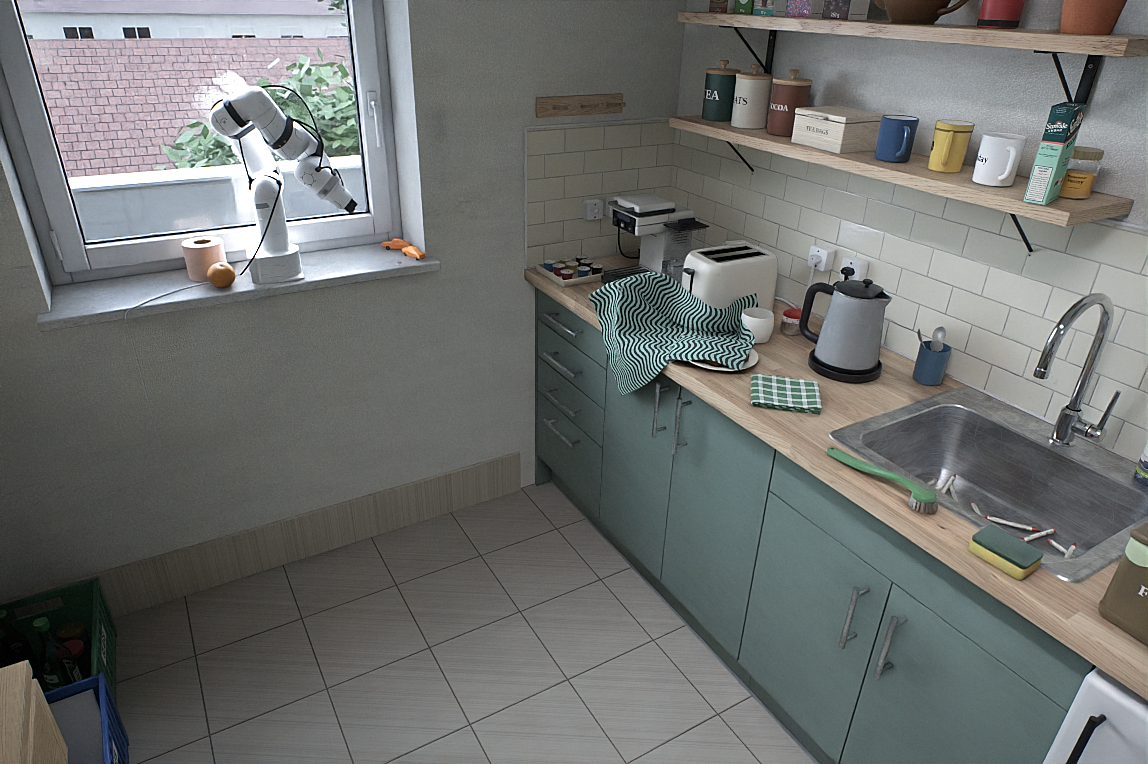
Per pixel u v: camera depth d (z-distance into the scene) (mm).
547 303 2552
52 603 2197
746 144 2037
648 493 2246
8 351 1887
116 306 1940
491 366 2658
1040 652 1252
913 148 1865
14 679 1147
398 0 2077
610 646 2266
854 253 2079
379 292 2327
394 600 2412
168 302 1977
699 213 2612
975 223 1760
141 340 2035
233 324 2142
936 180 1585
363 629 2300
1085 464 1555
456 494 2802
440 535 2703
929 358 1828
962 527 1361
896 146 1723
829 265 2146
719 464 1909
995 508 1698
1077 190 1449
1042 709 1272
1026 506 1673
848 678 1669
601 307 2157
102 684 1798
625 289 2100
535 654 2231
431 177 2259
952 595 1380
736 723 2038
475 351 2598
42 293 1873
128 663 2164
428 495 2737
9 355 1892
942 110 1779
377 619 2338
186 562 2359
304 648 2229
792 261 2284
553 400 2678
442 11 2078
